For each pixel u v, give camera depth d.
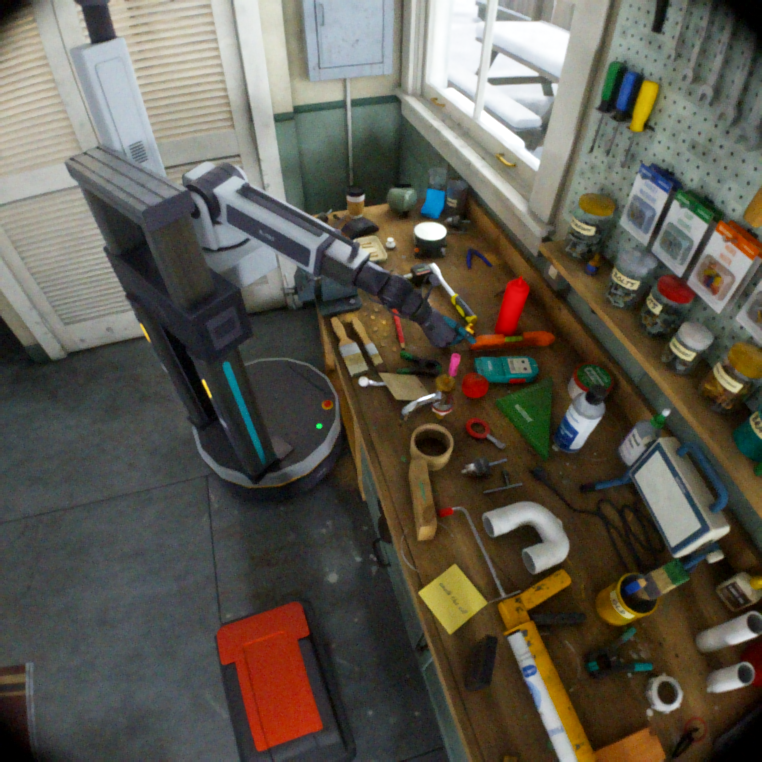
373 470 0.967
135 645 1.501
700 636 0.721
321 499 1.876
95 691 1.392
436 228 1.451
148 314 1.345
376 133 2.096
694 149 0.707
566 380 1.126
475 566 0.835
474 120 1.512
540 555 0.800
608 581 0.809
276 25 1.583
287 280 1.308
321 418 1.836
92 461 1.987
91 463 1.980
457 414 1.060
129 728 1.325
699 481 0.715
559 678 0.671
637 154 0.832
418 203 1.684
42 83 1.479
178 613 1.580
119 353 2.423
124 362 2.380
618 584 0.714
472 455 0.989
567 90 0.970
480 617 0.777
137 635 1.523
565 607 0.783
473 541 0.866
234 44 1.593
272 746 0.959
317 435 1.784
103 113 0.949
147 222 0.841
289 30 1.664
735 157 0.637
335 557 1.721
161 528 1.790
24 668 1.412
